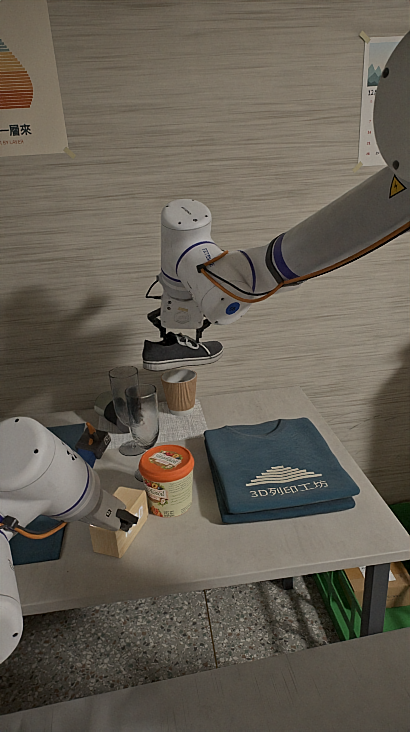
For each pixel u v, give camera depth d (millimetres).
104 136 1238
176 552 926
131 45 1173
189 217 947
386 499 1792
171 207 963
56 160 1244
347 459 1172
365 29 1221
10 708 1457
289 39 1209
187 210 960
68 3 1127
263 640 1613
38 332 1403
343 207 751
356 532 946
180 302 1101
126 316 1418
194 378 1385
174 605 1760
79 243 1326
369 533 942
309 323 1496
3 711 1450
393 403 1641
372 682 761
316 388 1584
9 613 510
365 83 1265
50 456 627
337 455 1190
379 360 1574
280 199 1349
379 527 955
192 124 1252
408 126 431
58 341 1420
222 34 1187
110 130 1234
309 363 1547
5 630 511
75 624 1712
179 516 1019
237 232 1368
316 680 769
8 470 605
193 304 1122
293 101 1261
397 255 1450
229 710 735
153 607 1758
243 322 1469
